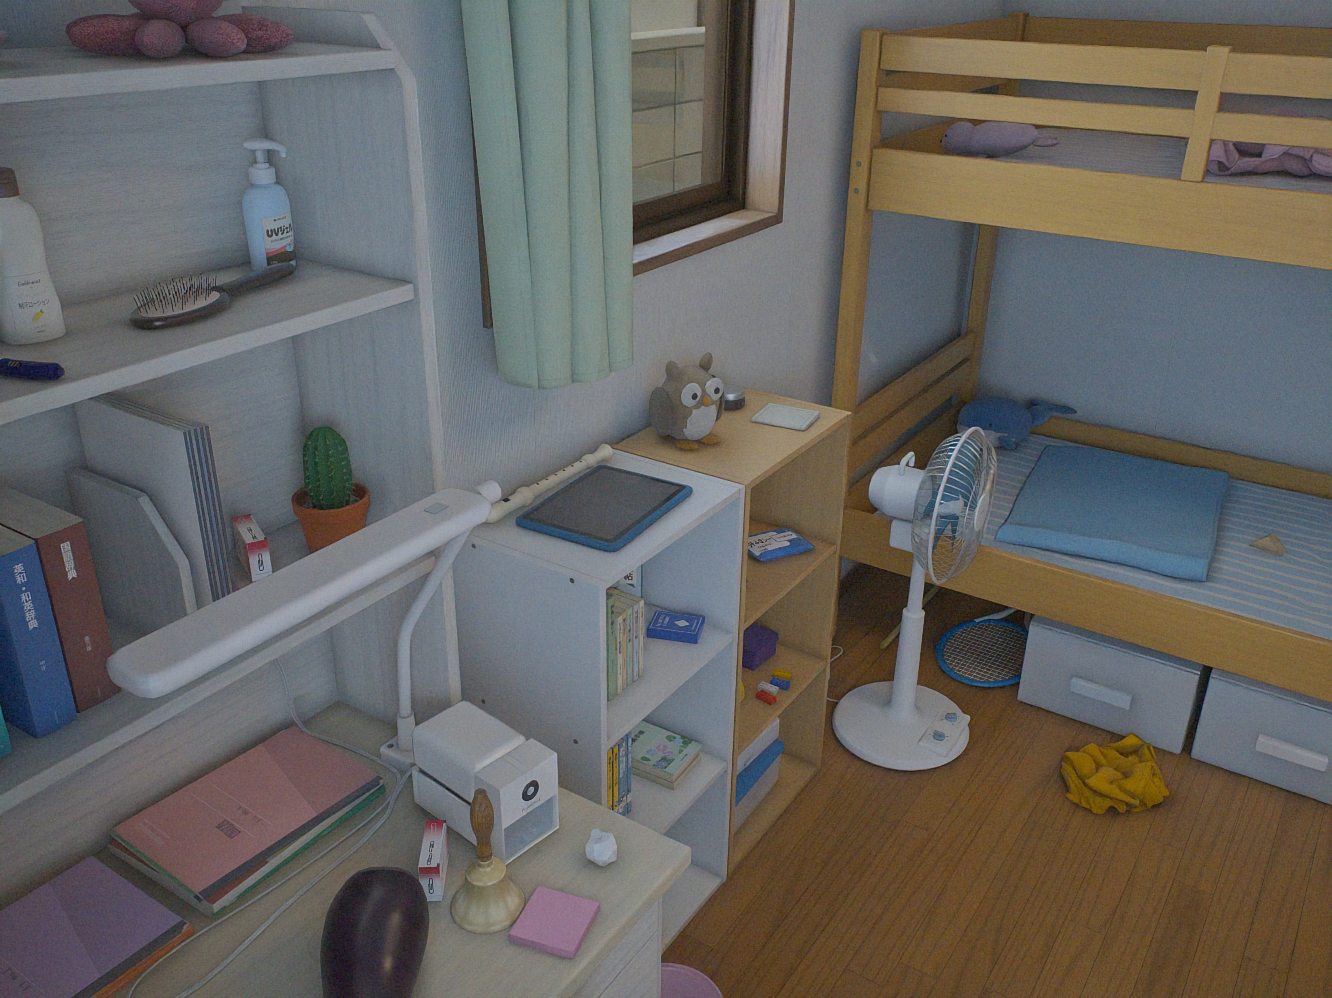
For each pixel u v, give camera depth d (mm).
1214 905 2336
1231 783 2678
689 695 2224
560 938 1264
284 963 1242
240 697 1514
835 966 2177
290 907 1313
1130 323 3453
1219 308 3306
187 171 1266
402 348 1338
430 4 1550
